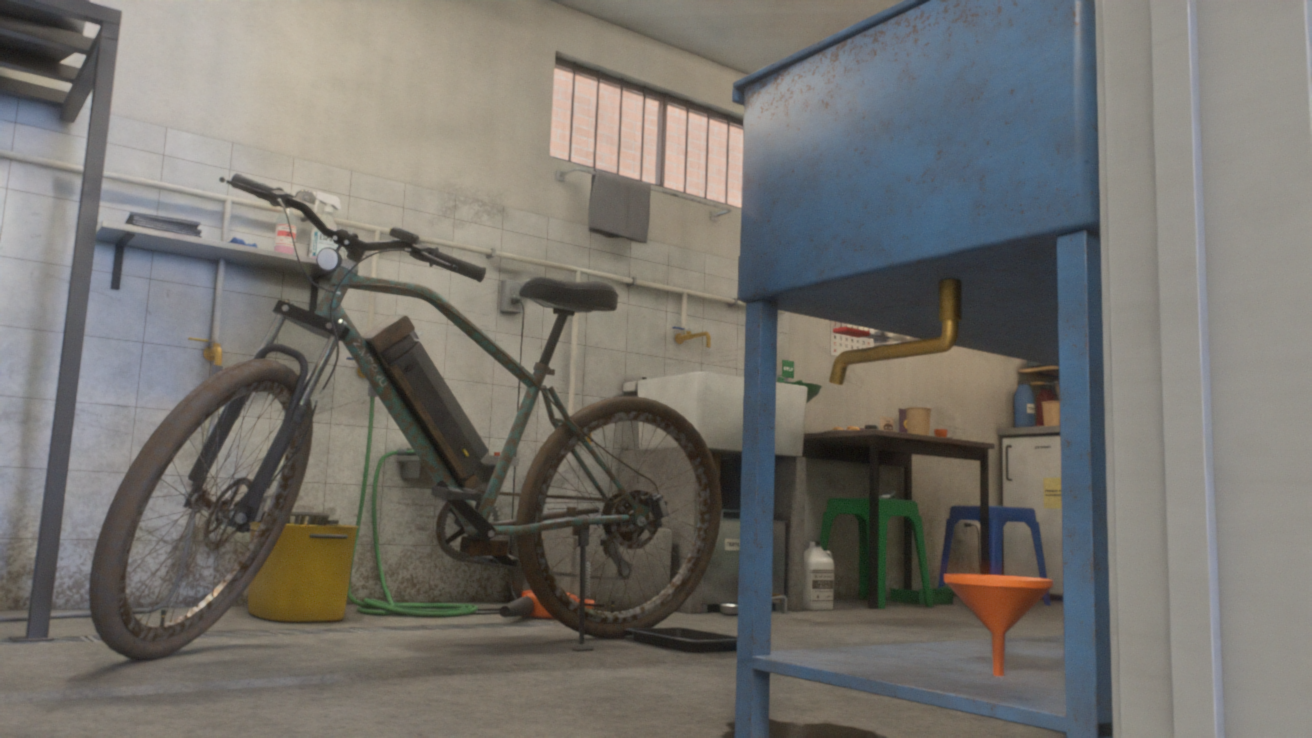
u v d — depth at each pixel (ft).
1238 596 2.241
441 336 12.510
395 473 12.008
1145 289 2.488
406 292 7.944
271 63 11.628
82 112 10.429
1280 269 2.250
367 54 12.315
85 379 10.222
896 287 3.909
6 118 10.034
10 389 9.844
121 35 10.736
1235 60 2.380
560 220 13.673
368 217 12.104
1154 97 2.484
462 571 12.388
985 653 4.391
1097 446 3.000
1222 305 2.339
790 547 13.450
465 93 13.043
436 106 12.787
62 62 10.390
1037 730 5.830
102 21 8.384
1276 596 2.181
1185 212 2.391
